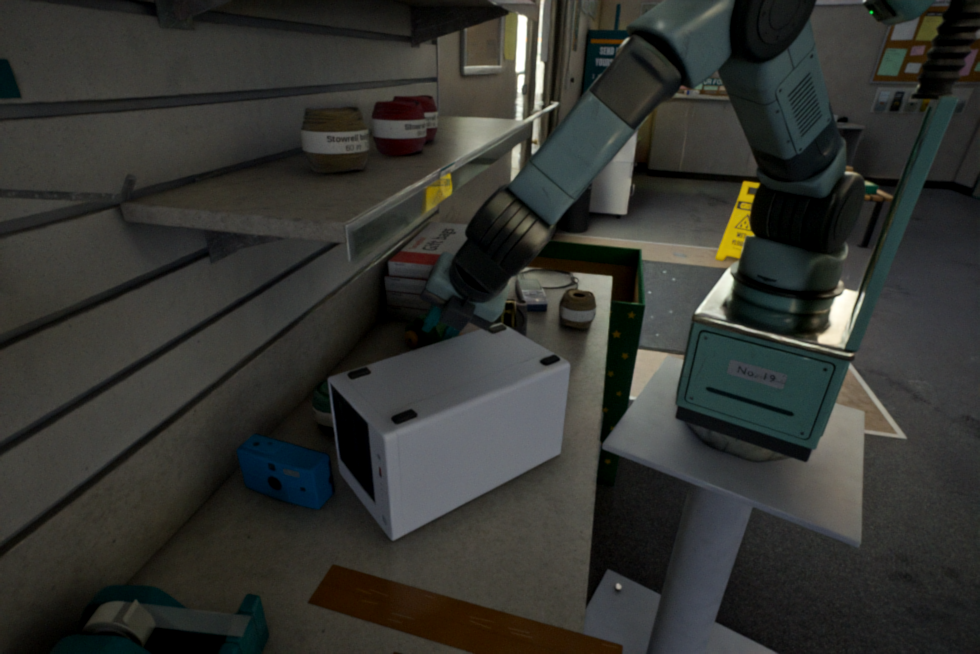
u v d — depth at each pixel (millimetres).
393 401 585
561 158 530
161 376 551
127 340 505
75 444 467
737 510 965
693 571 1053
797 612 1492
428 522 625
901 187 669
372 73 924
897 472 2025
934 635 1449
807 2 518
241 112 617
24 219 414
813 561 1647
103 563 511
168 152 524
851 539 729
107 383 501
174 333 561
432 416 564
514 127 1080
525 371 649
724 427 837
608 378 1738
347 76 842
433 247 1137
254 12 617
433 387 612
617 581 1551
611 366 1717
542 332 1070
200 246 581
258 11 624
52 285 430
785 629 1445
